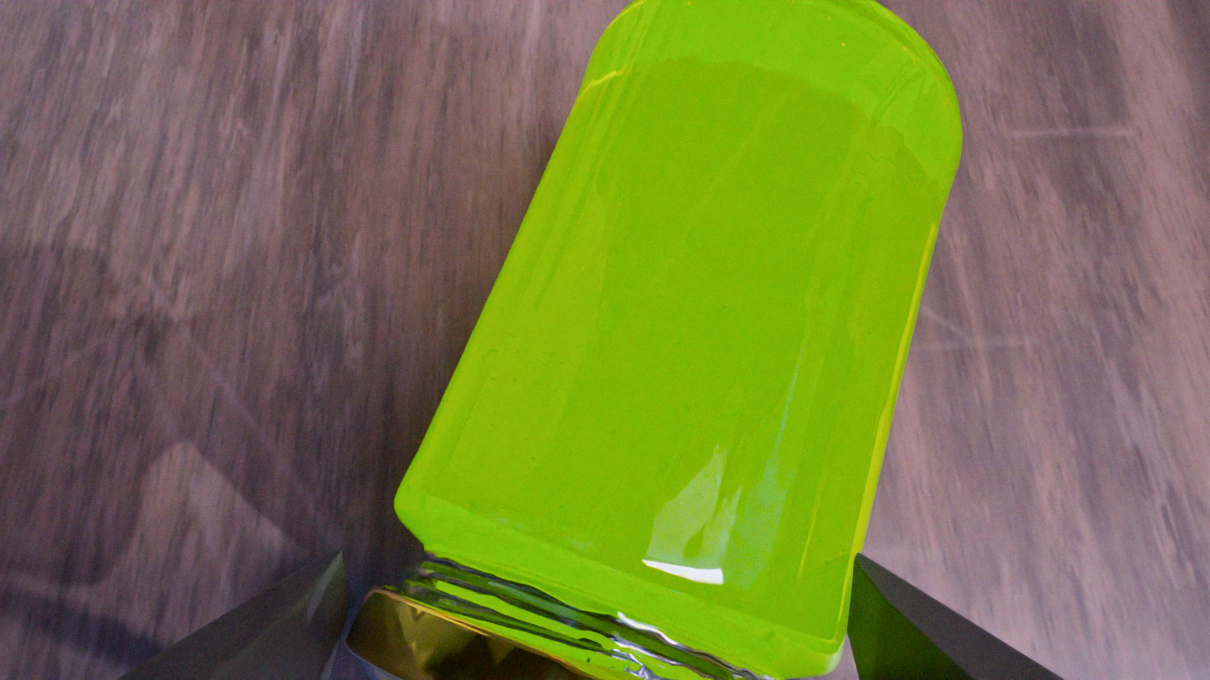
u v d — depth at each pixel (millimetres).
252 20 231
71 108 221
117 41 230
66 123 220
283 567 172
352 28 228
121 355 193
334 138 214
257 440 183
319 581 110
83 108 221
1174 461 173
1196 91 208
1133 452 174
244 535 175
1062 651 159
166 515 177
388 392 186
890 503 172
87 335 195
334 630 117
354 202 206
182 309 197
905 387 181
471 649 98
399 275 198
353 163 211
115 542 176
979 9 221
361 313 194
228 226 205
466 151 211
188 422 185
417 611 104
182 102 221
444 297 195
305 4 232
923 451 176
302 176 210
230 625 97
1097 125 205
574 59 221
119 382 190
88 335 195
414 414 184
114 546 175
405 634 104
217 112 219
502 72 220
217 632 96
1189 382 179
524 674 96
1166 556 165
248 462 181
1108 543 167
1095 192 198
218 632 96
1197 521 168
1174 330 184
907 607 104
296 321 194
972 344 185
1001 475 173
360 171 210
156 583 172
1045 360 182
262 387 188
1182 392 178
